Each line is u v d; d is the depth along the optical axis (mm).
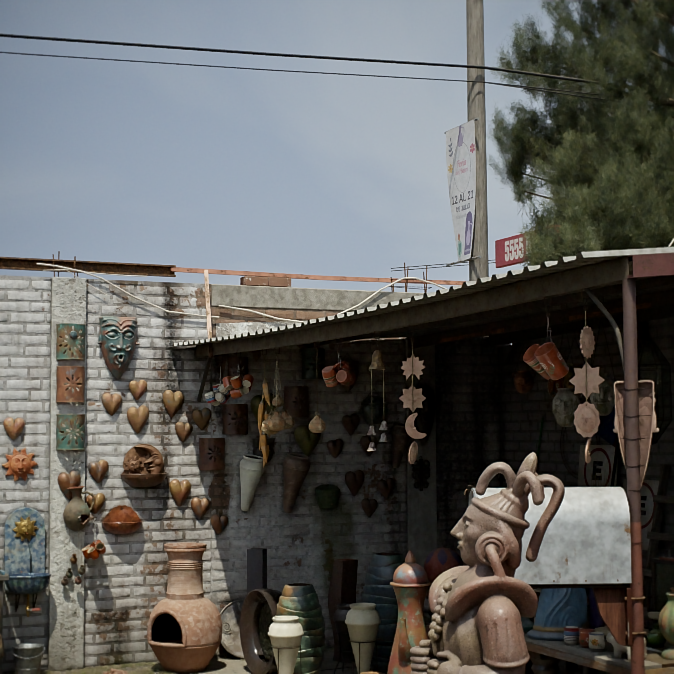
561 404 8106
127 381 11273
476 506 5107
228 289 11698
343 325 8636
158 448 11337
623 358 5861
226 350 10780
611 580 5688
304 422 11911
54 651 10812
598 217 14247
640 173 14445
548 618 7143
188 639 10539
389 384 12288
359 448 12112
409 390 7749
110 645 11045
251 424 11701
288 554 11752
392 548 12173
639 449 5781
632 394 5783
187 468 11429
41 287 11029
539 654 7089
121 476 11166
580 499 5756
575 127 16358
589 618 7404
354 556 12011
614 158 14298
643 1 15358
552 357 6308
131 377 11287
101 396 11172
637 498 5750
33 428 10918
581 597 7207
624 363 5819
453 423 12530
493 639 4847
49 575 10667
